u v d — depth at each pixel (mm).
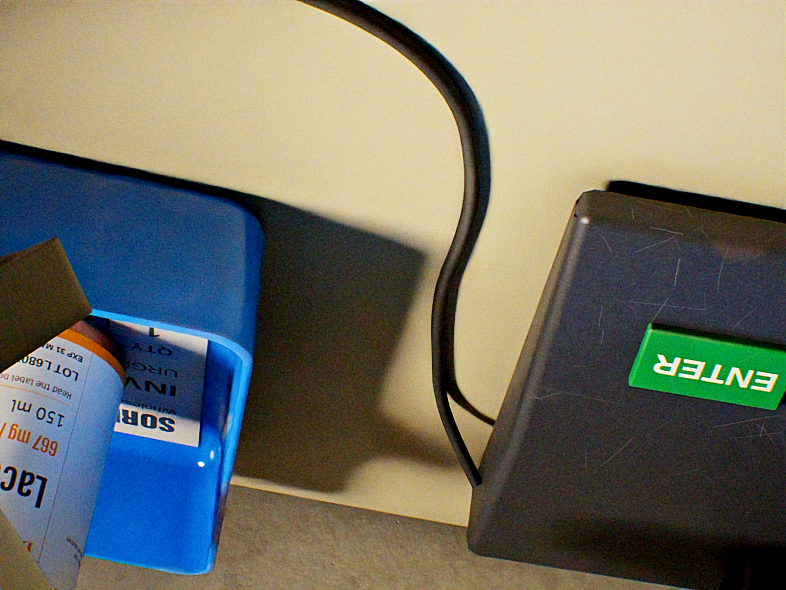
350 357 454
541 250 390
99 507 511
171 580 542
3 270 68
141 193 377
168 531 511
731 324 370
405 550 560
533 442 411
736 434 400
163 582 541
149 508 513
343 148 363
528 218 378
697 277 360
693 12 306
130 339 454
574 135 347
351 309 429
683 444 405
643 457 411
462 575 559
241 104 353
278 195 384
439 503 539
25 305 69
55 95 360
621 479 422
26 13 335
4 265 70
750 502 424
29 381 425
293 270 415
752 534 443
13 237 363
